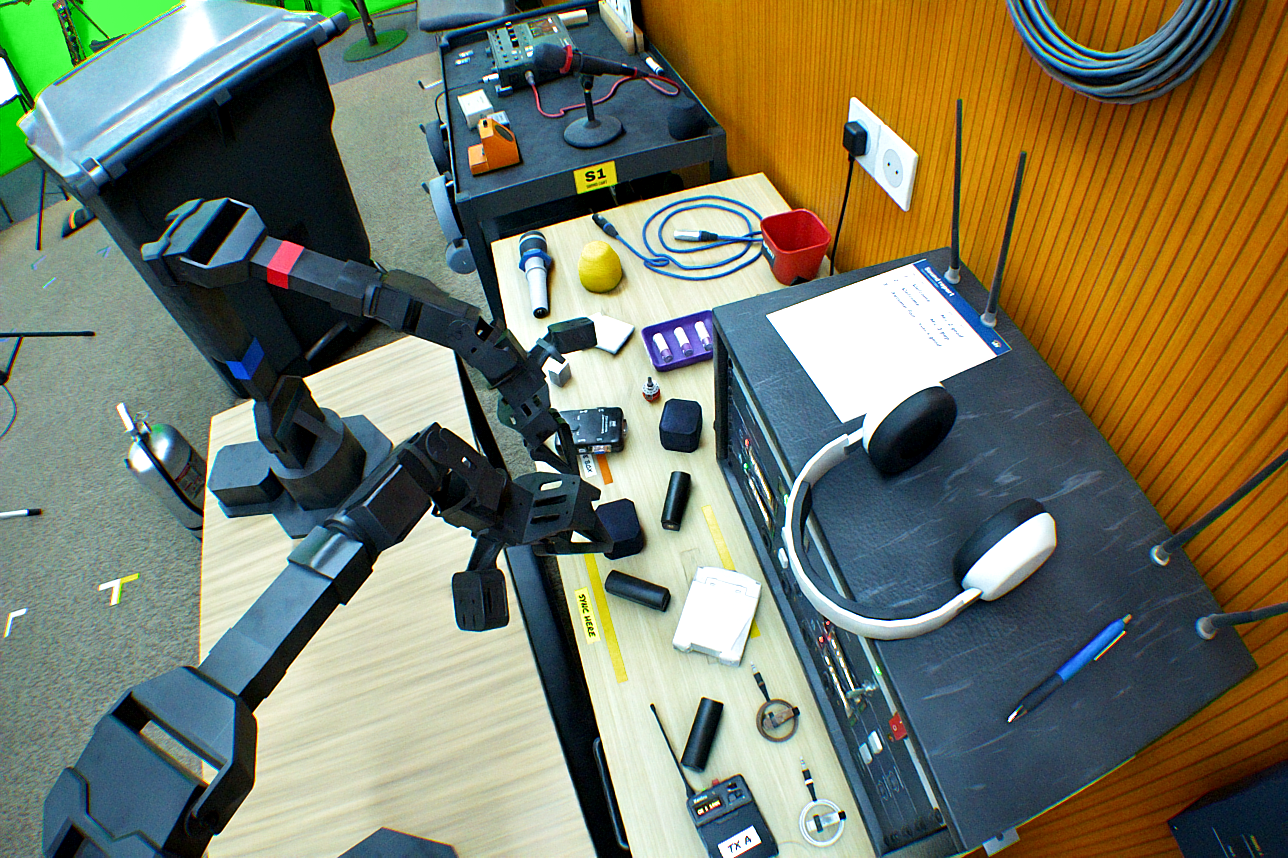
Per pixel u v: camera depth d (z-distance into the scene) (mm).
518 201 1229
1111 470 528
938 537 513
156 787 281
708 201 1249
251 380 764
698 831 605
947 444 565
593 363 1024
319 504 903
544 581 1553
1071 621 455
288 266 628
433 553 864
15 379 2538
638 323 1066
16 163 4459
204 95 1330
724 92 1405
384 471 457
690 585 793
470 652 777
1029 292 659
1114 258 524
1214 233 409
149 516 1949
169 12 1659
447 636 791
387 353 1104
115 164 1213
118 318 2679
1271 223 357
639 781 662
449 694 746
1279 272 361
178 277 602
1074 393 628
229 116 1450
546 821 652
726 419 811
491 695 742
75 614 1739
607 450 904
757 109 1257
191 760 1454
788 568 710
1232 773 474
